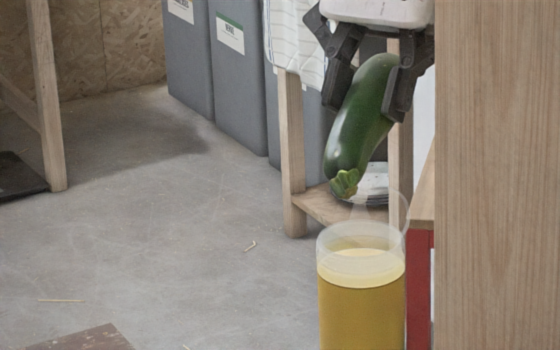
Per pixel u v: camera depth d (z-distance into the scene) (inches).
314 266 133.47
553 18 26.88
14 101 157.28
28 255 137.83
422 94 112.82
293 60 124.25
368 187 135.14
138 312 126.68
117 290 130.61
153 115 170.70
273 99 150.99
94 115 171.46
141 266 134.81
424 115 113.27
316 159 145.56
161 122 168.51
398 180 118.28
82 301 128.94
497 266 30.49
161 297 129.07
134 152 160.43
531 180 28.69
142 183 152.48
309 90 143.45
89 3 172.94
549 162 28.02
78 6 172.38
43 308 128.01
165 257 136.34
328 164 43.28
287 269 133.12
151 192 150.26
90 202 148.53
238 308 126.66
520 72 28.19
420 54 44.97
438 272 32.71
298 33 120.41
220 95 163.26
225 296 128.78
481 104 29.64
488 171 29.97
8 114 172.79
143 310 126.98
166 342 121.70
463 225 31.31
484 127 29.73
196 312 126.29
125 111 172.28
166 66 175.42
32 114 152.35
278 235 139.75
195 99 170.09
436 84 30.98
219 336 122.29
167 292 129.89
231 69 158.87
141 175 154.45
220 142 162.15
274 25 125.32
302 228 139.07
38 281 132.81
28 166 155.52
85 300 129.09
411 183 119.00
